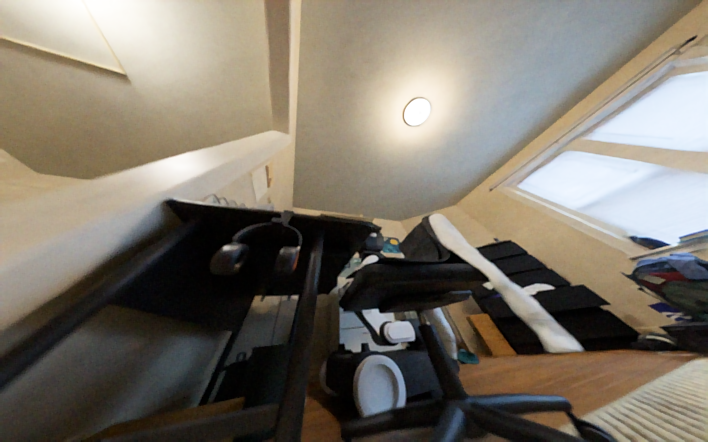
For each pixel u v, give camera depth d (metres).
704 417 0.377
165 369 0.621
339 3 1.173
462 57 1.470
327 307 1.599
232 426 0.215
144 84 1.425
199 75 1.411
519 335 1.278
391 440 0.426
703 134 1.258
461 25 1.312
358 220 0.638
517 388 0.656
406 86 1.607
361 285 0.366
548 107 1.892
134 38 1.217
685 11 1.362
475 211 2.819
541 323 0.297
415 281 0.357
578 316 1.227
